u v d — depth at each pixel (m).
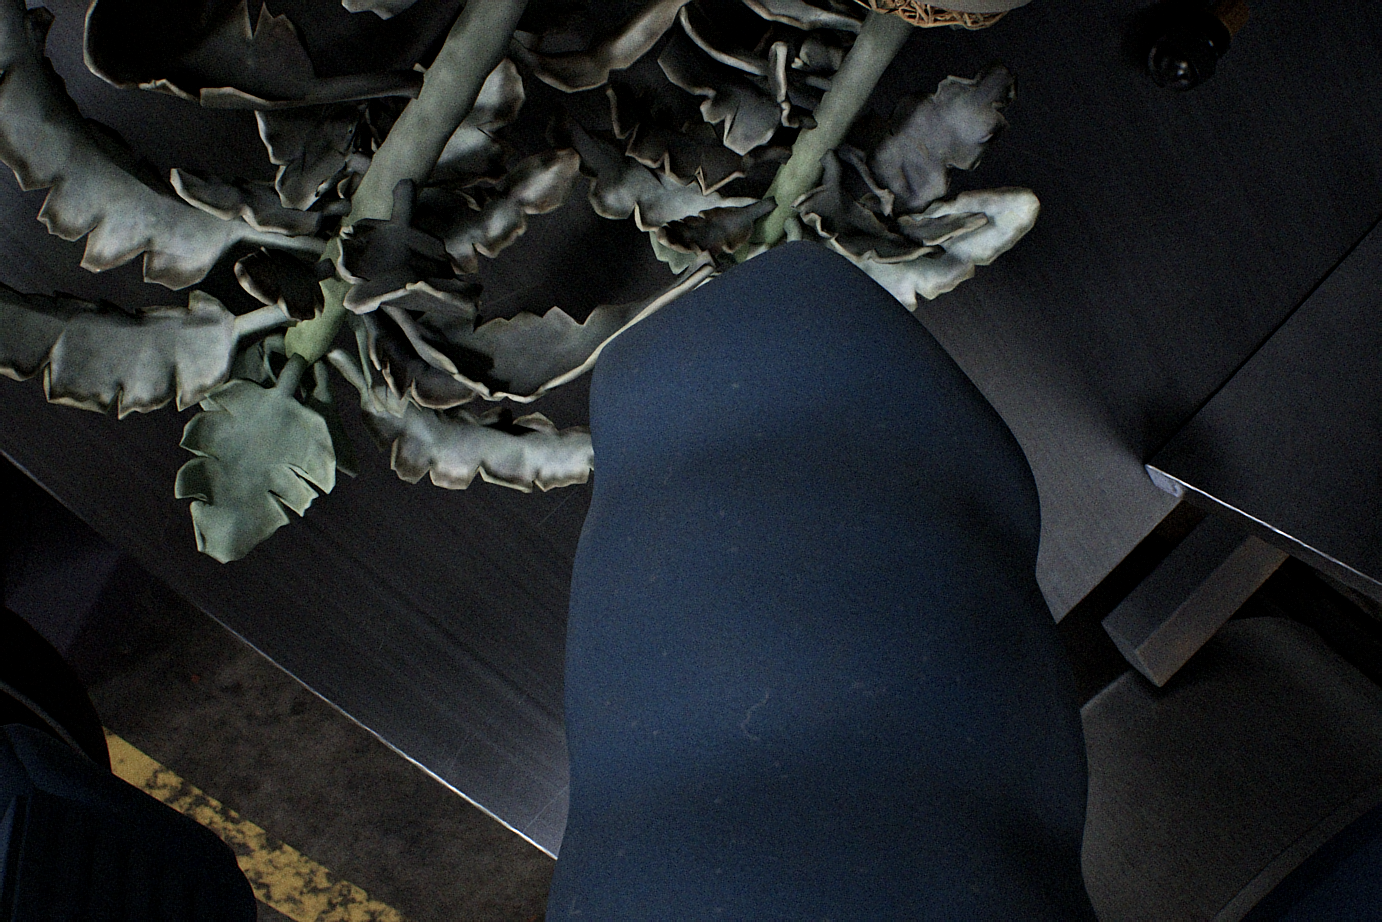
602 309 0.260
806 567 0.081
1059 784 0.084
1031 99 0.339
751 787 0.073
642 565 0.085
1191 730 0.881
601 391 0.099
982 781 0.077
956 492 0.092
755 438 0.090
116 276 0.269
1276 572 1.827
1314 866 0.759
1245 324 0.407
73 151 0.223
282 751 1.416
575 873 0.074
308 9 0.261
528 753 0.368
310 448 0.253
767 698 0.076
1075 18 0.333
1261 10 0.356
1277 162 0.383
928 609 0.081
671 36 0.267
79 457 0.282
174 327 0.245
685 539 0.084
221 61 0.218
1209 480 0.396
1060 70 0.339
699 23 0.261
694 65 0.271
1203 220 0.381
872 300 0.098
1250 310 0.405
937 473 0.092
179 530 0.299
